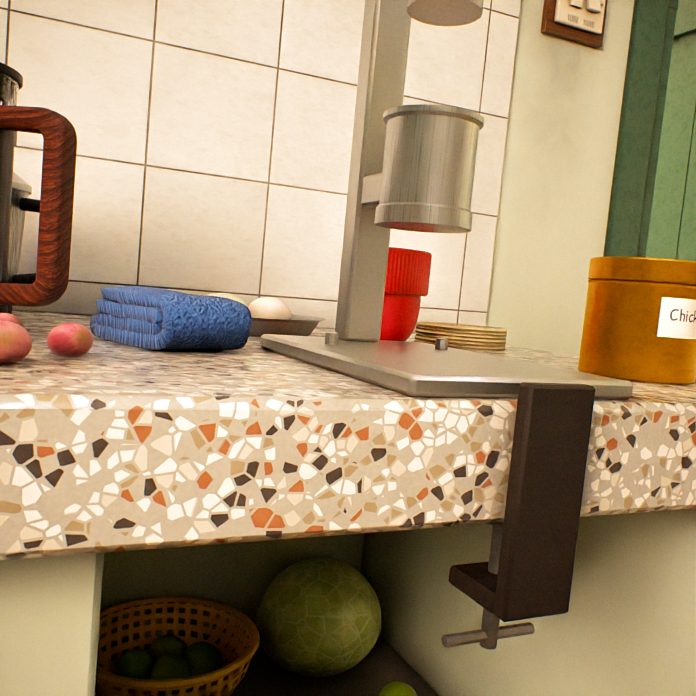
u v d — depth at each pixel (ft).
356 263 1.872
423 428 1.159
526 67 3.492
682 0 7.104
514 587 1.217
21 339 1.174
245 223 2.973
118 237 2.772
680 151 7.115
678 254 7.081
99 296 2.768
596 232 3.793
